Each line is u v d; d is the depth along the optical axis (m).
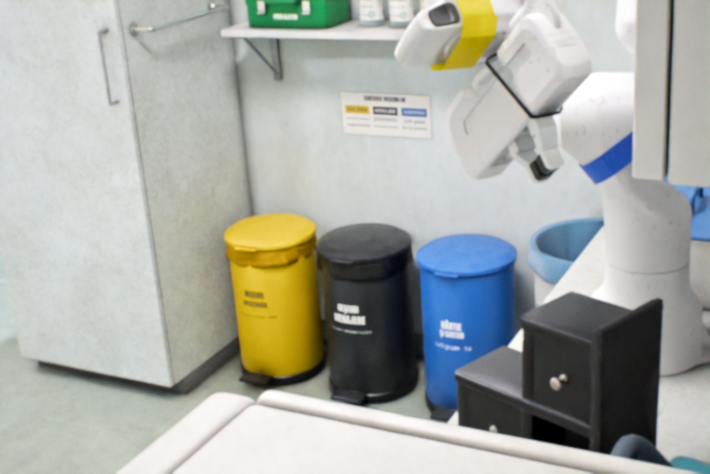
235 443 0.625
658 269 1.364
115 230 3.140
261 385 3.362
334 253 3.071
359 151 3.303
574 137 1.343
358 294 3.084
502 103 0.992
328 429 0.633
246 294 3.271
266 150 3.462
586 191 3.009
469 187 3.173
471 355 2.986
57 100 3.067
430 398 3.131
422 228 3.295
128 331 3.261
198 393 3.340
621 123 1.310
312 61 3.268
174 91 3.127
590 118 1.322
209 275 3.384
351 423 0.645
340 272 3.076
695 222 1.587
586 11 2.834
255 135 3.461
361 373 3.176
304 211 3.477
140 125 3.003
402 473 0.584
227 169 3.414
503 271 2.938
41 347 3.470
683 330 1.400
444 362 3.025
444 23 0.970
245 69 3.390
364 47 3.171
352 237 3.128
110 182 3.083
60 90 3.048
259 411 0.659
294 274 3.244
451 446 0.607
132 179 3.041
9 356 3.684
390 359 3.170
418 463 0.592
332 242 3.124
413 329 3.247
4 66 3.115
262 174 3.502
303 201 3.465
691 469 0.912
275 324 3.278
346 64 3.218
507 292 2.973
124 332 3.271
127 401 3.322
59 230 3.246
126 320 3.249
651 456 0.898
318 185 3.416
